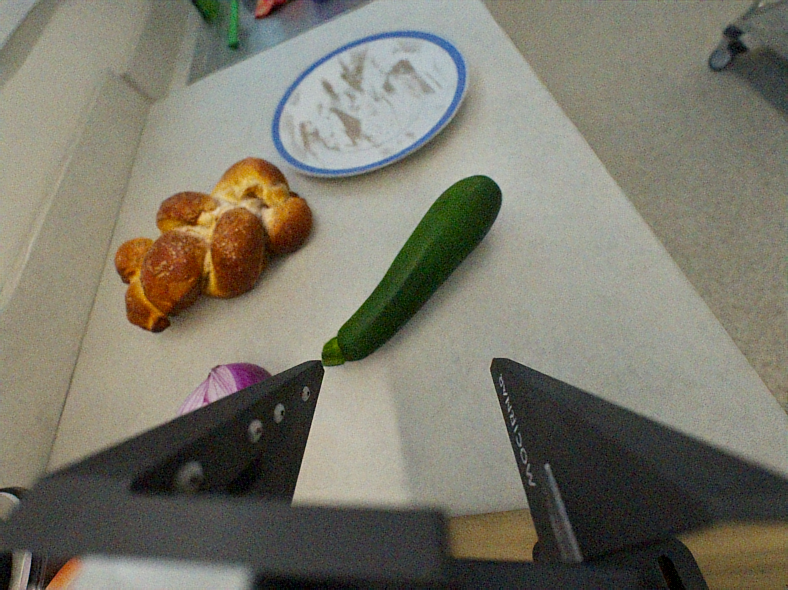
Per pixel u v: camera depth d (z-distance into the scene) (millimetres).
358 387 225
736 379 169
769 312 880
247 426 77
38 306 296
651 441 52
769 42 1044
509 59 322
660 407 173
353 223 289
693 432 165
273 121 364
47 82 380
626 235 216
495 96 306
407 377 218
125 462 51
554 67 1497
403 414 209
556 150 261
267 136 386
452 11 387
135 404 273
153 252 241
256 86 445
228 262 241
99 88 429
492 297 225
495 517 167
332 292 264
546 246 229
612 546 54
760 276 921
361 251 274
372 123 334
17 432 258
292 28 529
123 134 448
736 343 872
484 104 306
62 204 341
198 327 290
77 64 427
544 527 84
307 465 212
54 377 293
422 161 297
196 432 62
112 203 401
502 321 216
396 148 295
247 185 277
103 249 373
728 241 983
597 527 59
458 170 281
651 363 182
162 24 605
